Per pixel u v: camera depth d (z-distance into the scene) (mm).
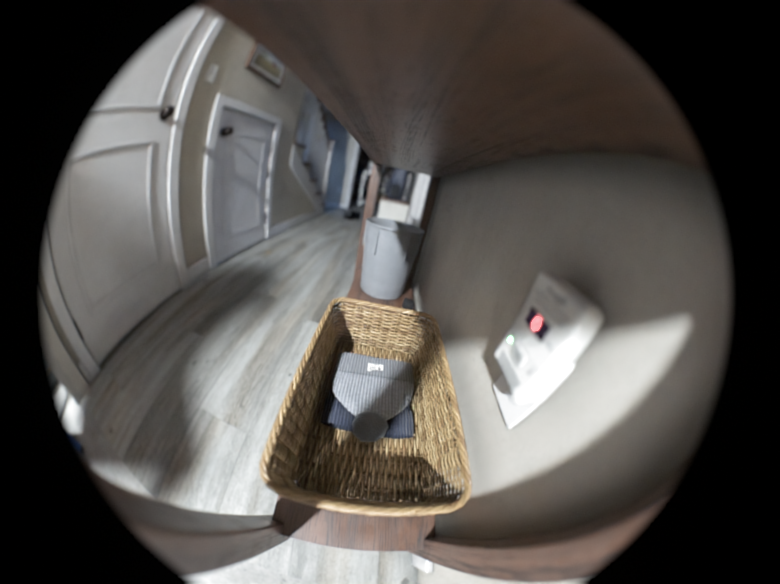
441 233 660
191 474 180
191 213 667
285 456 183
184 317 586
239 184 986
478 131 163
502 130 136
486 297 315
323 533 134
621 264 83
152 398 264
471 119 139
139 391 243
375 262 662
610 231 93
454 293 462
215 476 216
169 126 277
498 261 293
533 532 56
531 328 147
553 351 115
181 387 358
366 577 109
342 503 123
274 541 85
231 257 1146
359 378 362
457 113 136
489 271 318
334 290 1060
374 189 764
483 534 105
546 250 184
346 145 3344
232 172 872
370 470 244
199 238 783
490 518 117
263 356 588
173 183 466
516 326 169
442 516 199
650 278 54
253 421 391
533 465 116
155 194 390
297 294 952
